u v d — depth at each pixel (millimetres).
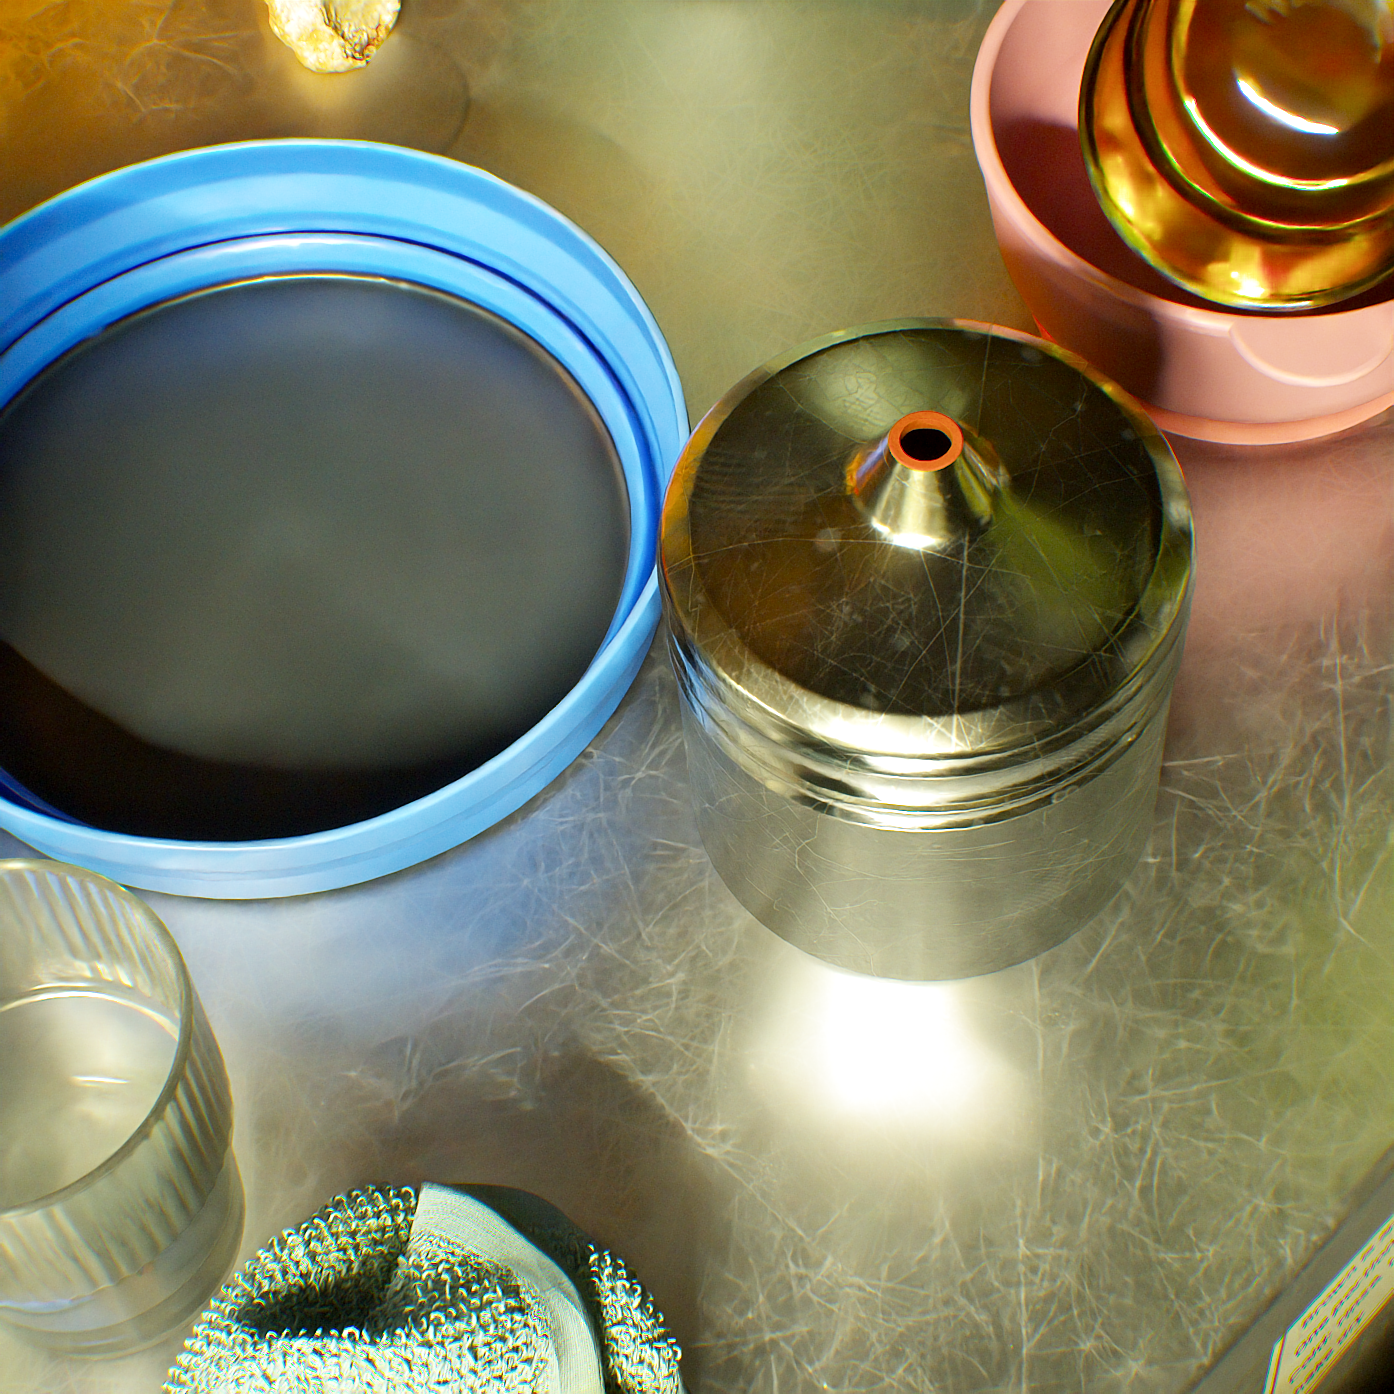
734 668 530
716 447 552
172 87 731
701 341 681
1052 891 575
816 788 539
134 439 671
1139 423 550
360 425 669
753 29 729
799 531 534
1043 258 624
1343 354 599
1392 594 635
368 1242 538
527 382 675
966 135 707
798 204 700
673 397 631
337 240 687
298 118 723
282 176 684
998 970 594
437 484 659
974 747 520
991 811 539
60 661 643
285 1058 596
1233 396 630
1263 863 604
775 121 713
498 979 602
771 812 558
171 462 666
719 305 686
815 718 523
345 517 655
